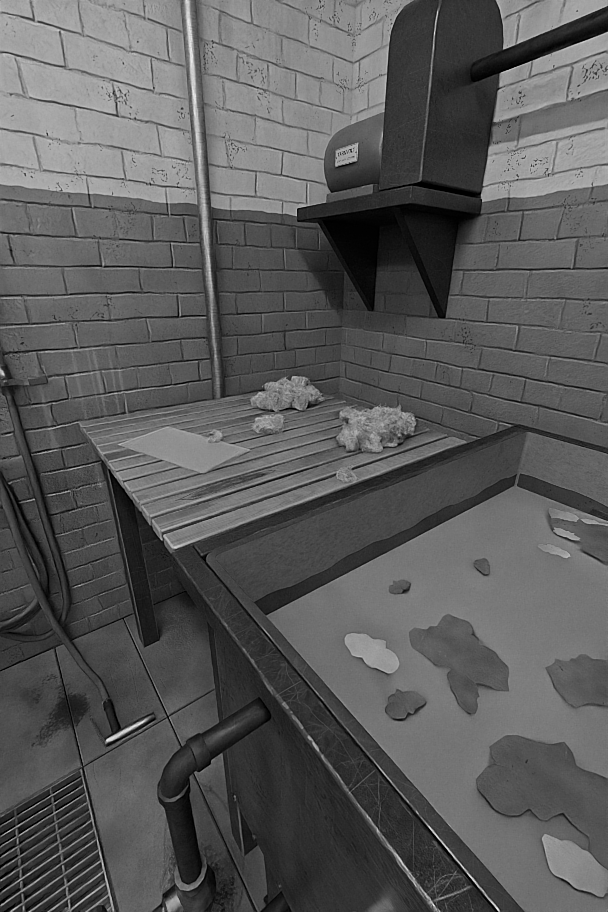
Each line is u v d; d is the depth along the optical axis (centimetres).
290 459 95.6
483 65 100.2
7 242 106.9
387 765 30.1
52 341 119.8
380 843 26.3
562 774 42.1
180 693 134.6
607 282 102.9
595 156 99.0
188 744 41.8
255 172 138.5
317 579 67.0
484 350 132.6
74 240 115.2
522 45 93.1
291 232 153.4
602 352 107.2
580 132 100.2
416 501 77.3
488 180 119.5
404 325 155.3
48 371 121.7
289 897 57.6
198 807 105.7
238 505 76.2
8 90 98.1
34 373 119.8
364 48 141.4
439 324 143.4
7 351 114.3
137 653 148.7
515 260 118.8
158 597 171.2
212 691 135.3
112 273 123.3
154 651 149.5
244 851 95.8
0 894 90.8
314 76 139.8
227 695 58.3
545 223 110.6
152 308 133.1
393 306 157.4
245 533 57.3
